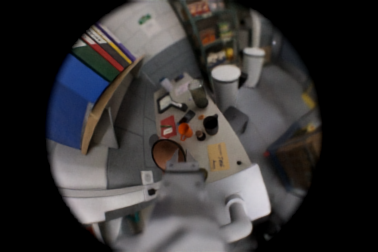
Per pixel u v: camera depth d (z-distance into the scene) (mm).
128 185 265
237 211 205
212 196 404
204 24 557
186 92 732
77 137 103
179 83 859
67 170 76
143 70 995
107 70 110
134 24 382
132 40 557
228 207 285
